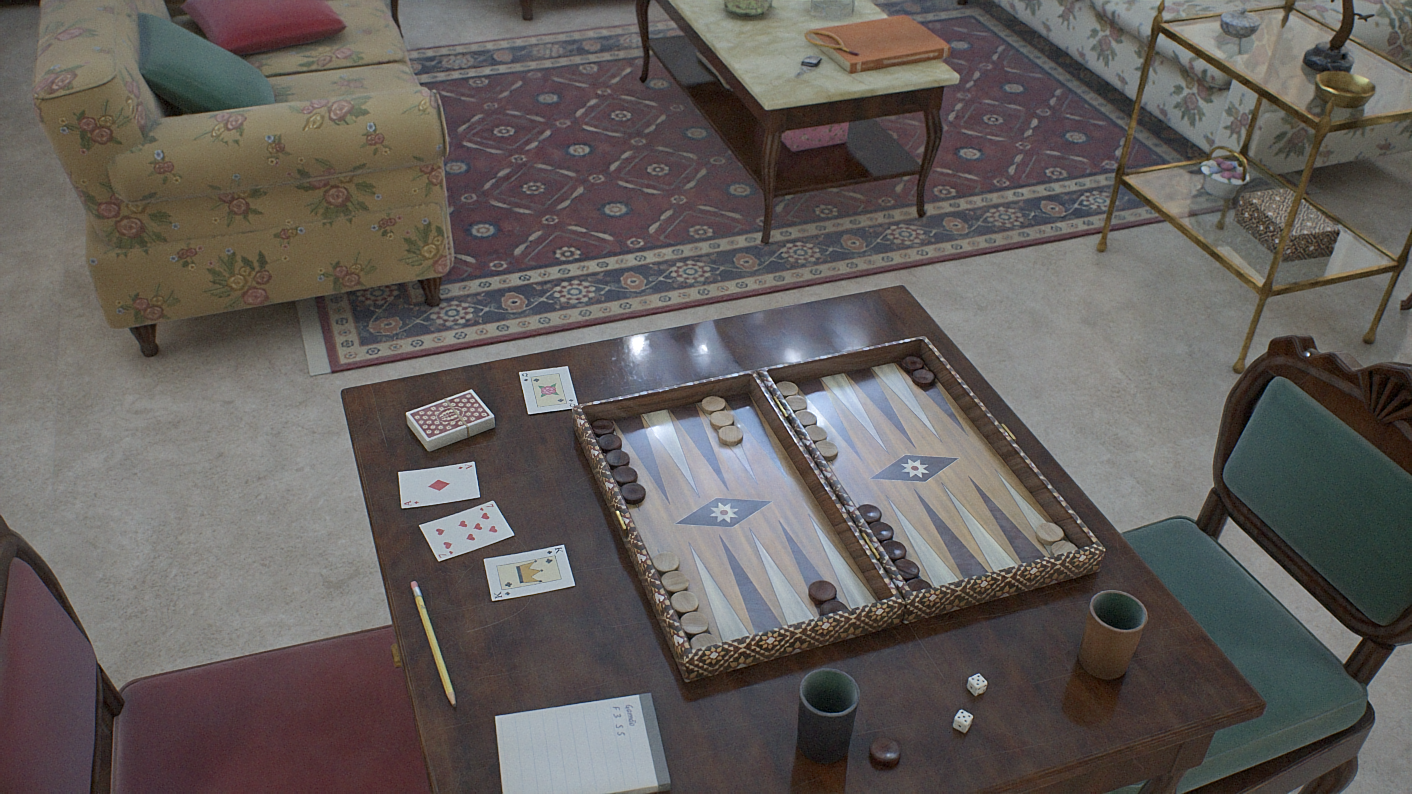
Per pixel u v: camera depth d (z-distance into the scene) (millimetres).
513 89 4033
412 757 1535
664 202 3496
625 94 4024
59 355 2901
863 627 1319
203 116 2636
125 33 2693
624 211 3453
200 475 2596
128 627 2278
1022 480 1504
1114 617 1298
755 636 1275
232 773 1506
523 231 3359
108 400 2779
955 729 1236
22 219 3361
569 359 1690
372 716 1577
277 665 1640
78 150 2530
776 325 1763
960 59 4297
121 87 2505
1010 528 1445
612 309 3085
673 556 1387
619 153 3713
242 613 2310
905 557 1403
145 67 2659
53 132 2500
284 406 2777
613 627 1327
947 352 1722
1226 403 1832
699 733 1225
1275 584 2427
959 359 1710
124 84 2516
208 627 2282
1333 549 1668
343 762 1521
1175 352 3013
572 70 4155
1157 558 1829
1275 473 1743
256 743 1539
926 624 1340
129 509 2514
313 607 2325
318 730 1555
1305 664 1683
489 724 1227
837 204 3510
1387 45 3294
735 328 1755
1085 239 3409
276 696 1597
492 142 3749
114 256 2682
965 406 1601
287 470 2615
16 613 1362
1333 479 1660
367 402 1609
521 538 1426
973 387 1663
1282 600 2395
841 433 1570
